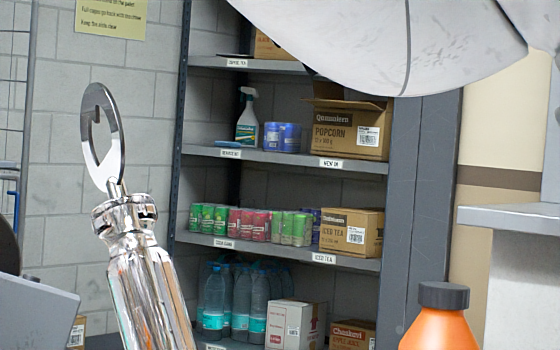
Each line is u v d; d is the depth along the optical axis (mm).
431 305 1047
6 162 3862
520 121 1382
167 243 5617
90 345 5258
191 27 5623
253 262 5776
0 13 4704
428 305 1050
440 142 1422
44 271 5006
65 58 4998
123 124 5310
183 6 5565
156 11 5420
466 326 1054
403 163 1448
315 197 5710
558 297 1199
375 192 5537
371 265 5019
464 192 1418
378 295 4995
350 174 5608
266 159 5302
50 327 424
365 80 256
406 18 236
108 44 5193
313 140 5274
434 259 1425
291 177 5782
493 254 1235
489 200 1401
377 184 5532
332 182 5660
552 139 1344
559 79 1340
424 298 1052
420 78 257
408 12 235
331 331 5414
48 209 4994
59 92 4987
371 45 240
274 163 5835
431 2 238
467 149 1416
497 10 247
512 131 1387
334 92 5414
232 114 5926
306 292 5734
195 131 5710
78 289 5174
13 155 4817
